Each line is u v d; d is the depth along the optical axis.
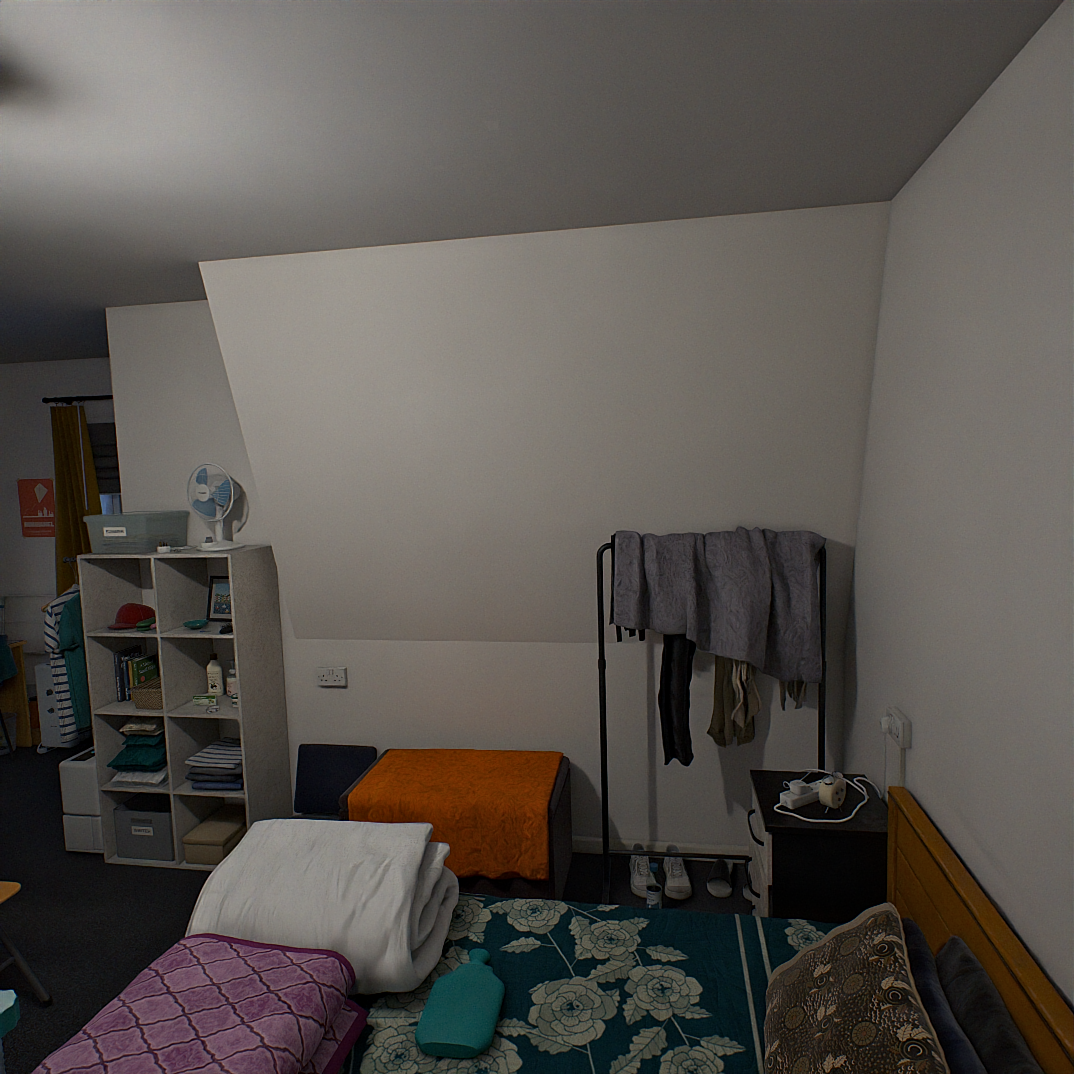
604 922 2.196
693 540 2.812
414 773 3.031
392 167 1.976
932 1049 1.356
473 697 3.355
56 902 3.054
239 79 1.515
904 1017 1.435
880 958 1.611
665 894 2.982
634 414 2.773
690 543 2.801
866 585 2.697
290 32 1.359
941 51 1.489
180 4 1.269
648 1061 1.681
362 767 3.429
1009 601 1.576
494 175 2.051
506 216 2.387
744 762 3.165
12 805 3.985
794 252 2.456
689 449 2.796
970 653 1.782
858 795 2.499
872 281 2.455
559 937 2.135
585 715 3.270
